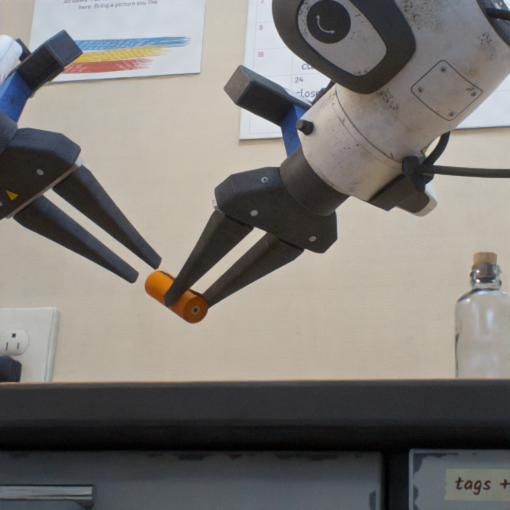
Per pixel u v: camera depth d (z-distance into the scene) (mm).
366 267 1425
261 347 1415
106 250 1166
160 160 1534
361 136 1015
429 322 1386
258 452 828
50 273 1506
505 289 1382
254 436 815
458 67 976
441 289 1397
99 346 1457
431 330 1382
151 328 1452
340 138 1022
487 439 788
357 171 1028
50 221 1142
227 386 807
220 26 1589
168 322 1450
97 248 1161
